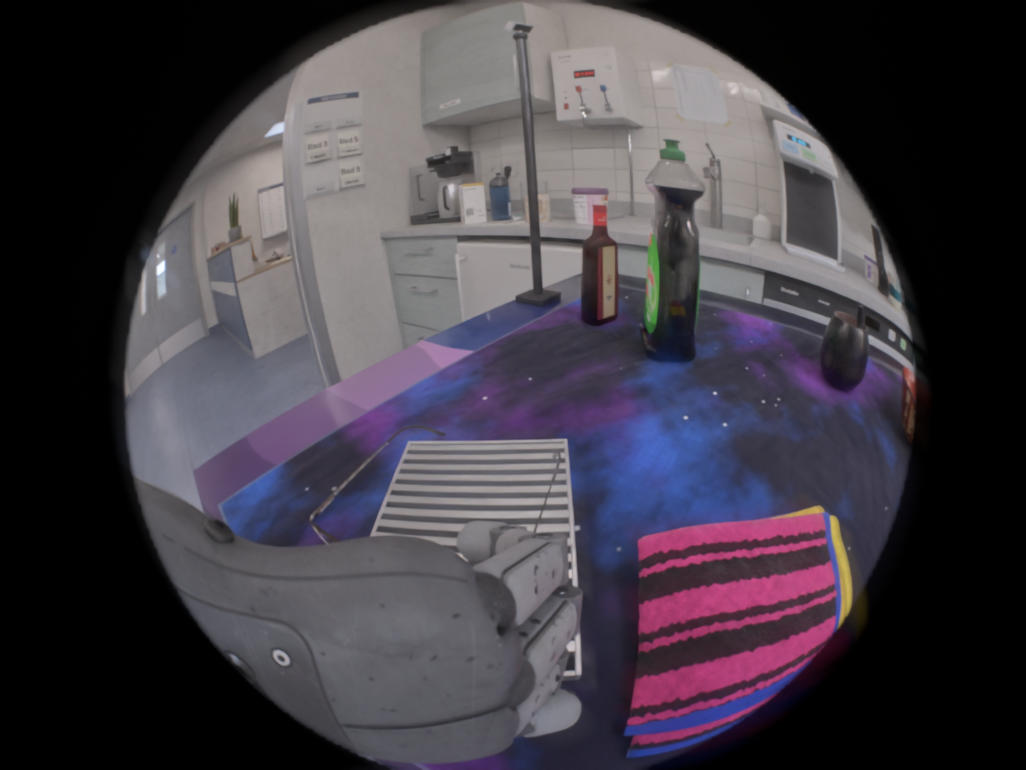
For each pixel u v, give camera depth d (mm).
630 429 335
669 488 268
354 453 327
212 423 1905
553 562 80
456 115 1301
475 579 57
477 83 1140
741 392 374
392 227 1514
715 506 245
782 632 119
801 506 225
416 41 1088
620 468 293
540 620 74
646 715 114
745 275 759
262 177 3694
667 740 93
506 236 1260
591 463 301
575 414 362
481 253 1194
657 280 393
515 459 294
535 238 616
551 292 677
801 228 809
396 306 1662
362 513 263
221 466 308
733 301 660
